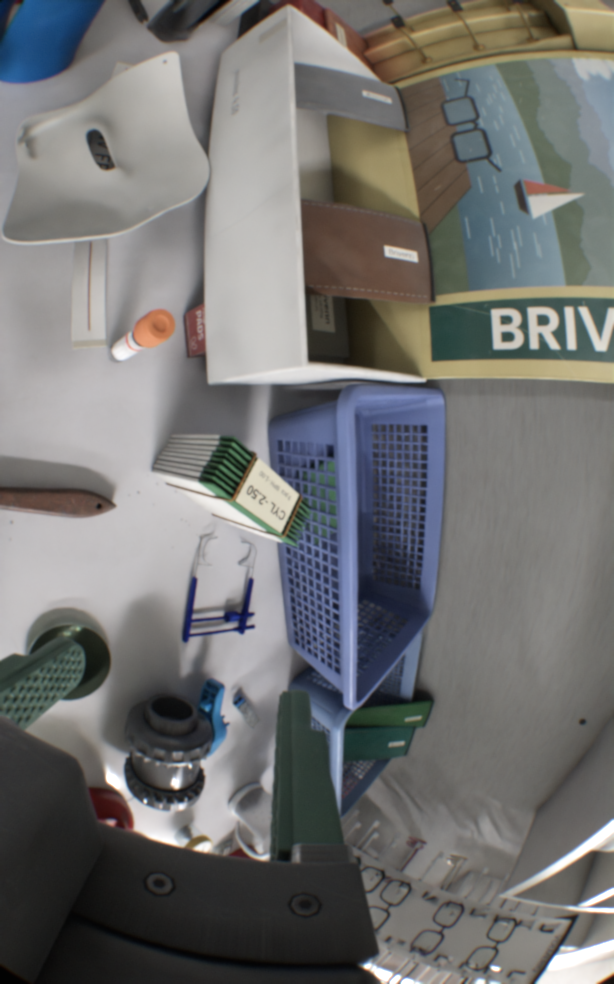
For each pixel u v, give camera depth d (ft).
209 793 0.931
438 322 0.795
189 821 0.850
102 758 0.625
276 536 0.721
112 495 0.667
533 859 0.717
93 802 0.530
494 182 0.570
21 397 0.484
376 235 0.690
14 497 0.467
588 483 0.963
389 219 0.691
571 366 0.604
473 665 1.399
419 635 1.436
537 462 1.083
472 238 0.667
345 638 0.866
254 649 1.063
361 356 0.974
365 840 2.491
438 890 1.019
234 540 0.956
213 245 0.587
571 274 0.539
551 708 1.133
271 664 1.138
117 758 0.661
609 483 0.907
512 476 1.159
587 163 0.387
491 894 1.192
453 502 1.346
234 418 0.906
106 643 0.665
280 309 0.508
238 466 0.607
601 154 0.346
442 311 0.780
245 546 0.991
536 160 0.471
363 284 0.712
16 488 0.475
